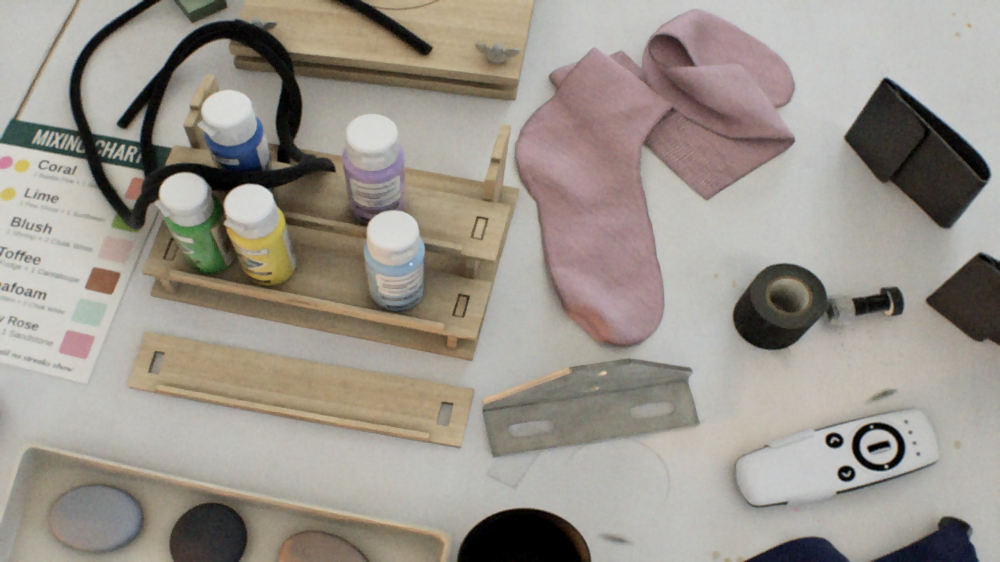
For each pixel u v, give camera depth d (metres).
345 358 0.765
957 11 0.907
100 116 0.832
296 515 0.717
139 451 0.733
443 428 0.742
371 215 0.704
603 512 0.730
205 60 0.854
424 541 0.714
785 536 0.726
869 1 0.904
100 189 0.800
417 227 0.652
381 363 0.764
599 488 0.736
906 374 0.774
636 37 0.876
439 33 0.826
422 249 0.676
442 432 0.741
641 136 0.823
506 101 0.848
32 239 0.789
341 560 0.690
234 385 0.748
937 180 0.783
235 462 0.733
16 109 0.833
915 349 0.782
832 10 0.898
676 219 0.815
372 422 0.742
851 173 0.836
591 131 0.831
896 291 0.775
